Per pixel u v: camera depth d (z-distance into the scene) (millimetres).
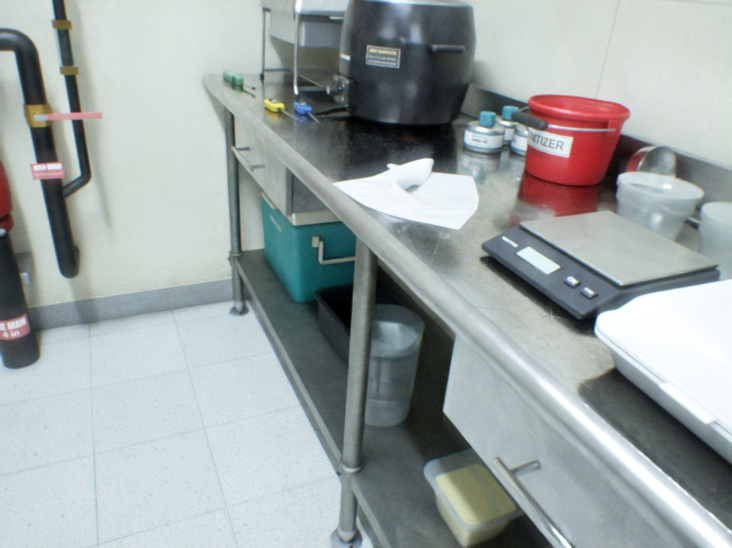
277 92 1667
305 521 1406
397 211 852
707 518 384
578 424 473
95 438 1607
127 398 1764
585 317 597
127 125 1867
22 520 1353
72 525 1351
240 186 2125
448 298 644
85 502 1413
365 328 1056
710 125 964
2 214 1628
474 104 1510
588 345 566
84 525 1354
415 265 710
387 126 1354
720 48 928
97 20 1698
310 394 1444
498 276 690
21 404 1708
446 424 1375
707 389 425
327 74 1839
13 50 1492
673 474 418
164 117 1904
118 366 1902
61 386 1793
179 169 2003
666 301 495
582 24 1186
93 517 1376
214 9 1816
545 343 565
